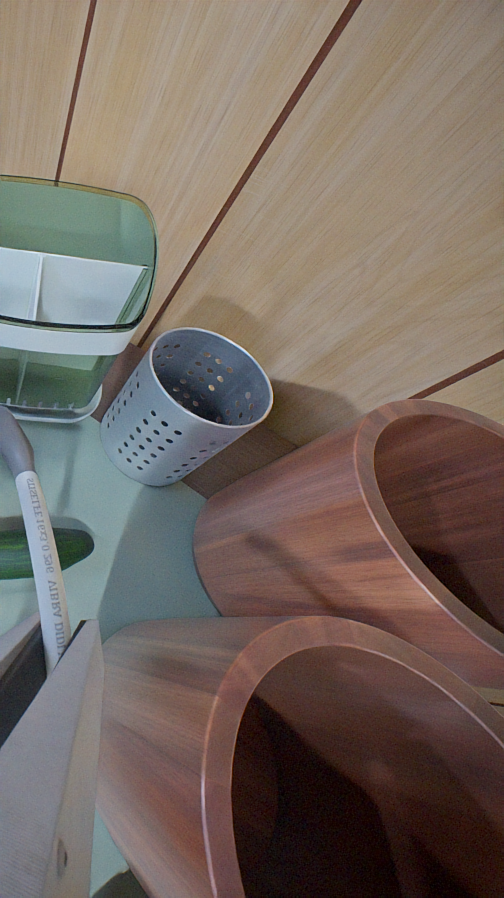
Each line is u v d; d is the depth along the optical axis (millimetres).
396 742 176
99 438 406
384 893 171
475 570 239
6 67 391
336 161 276
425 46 221
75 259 303
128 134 355
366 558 187
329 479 211
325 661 186
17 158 452
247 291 374
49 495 368
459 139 234
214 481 392
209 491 385
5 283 332
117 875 239
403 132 247
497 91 215
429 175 251
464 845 153
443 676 149
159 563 342
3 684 75
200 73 294
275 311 369
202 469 398
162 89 317
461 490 244
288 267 338
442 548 258
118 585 329
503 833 143
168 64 304
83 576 331
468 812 153
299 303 351
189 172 342
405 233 276
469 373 303
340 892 184
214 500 333
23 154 443
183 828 131
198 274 396
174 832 136
